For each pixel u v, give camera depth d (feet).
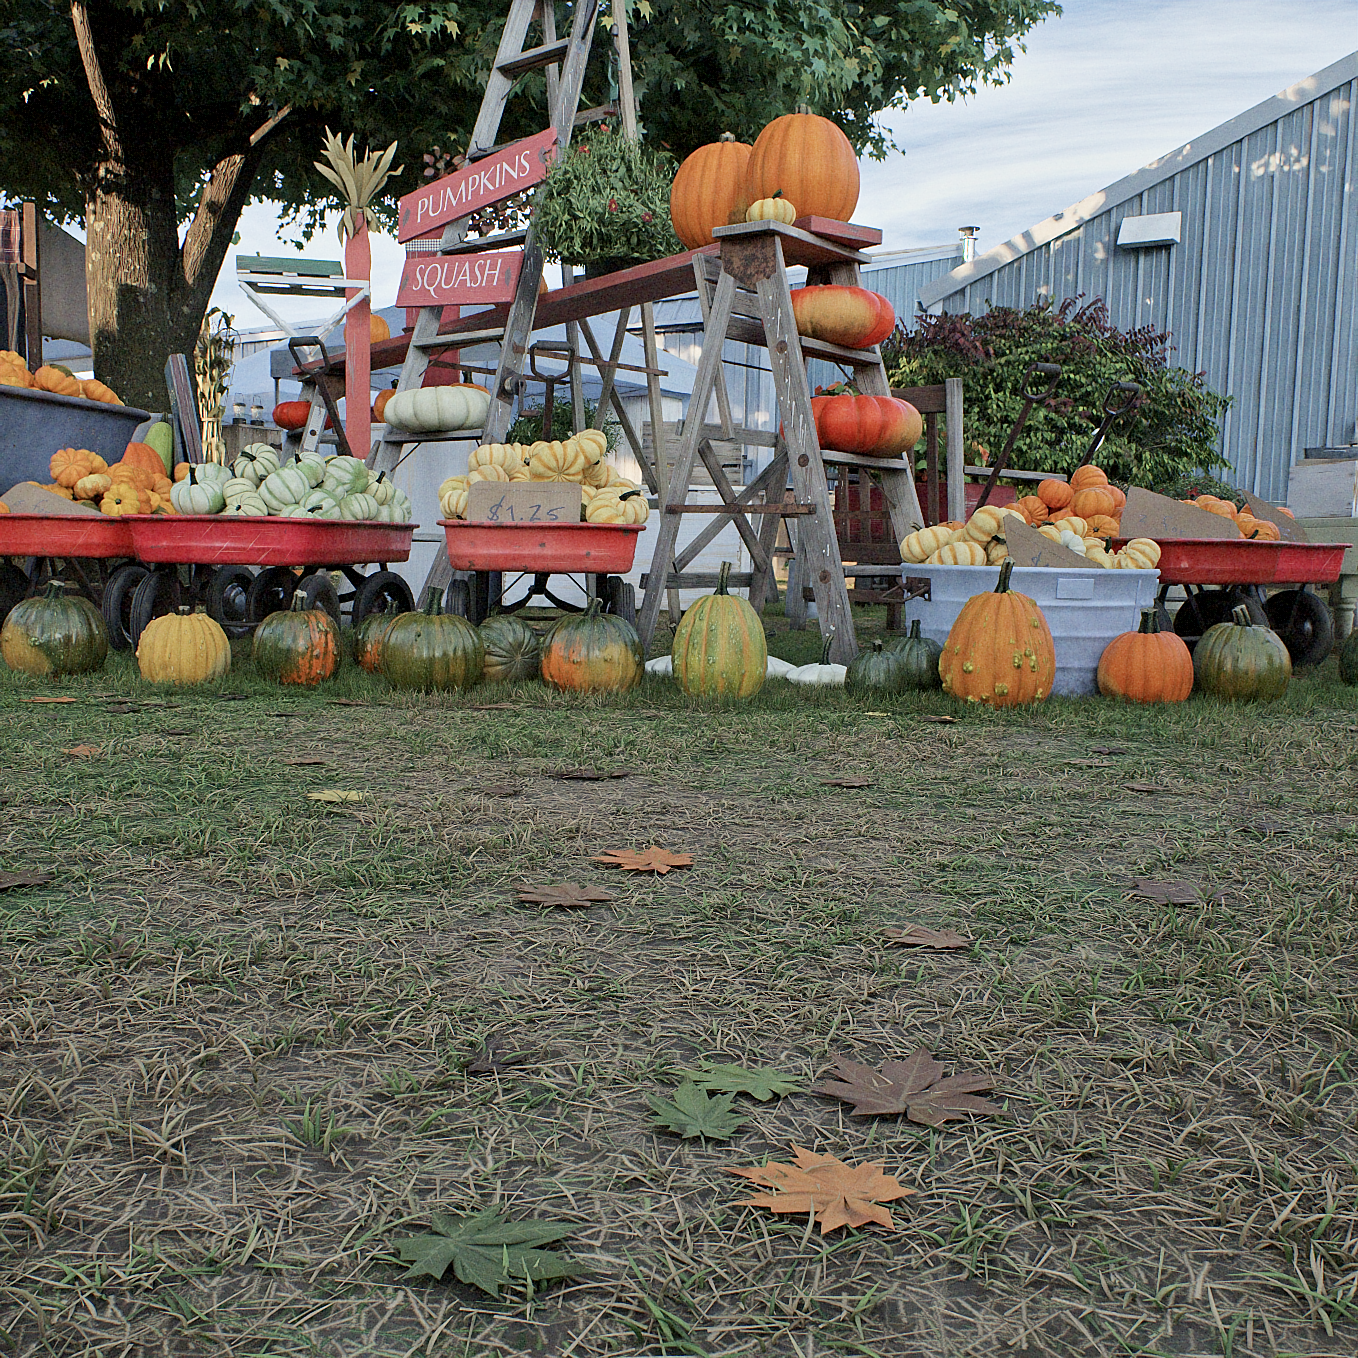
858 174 11.362
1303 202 41.389
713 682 8.341
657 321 57.461
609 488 9.565
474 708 8.160
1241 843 4.750
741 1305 1.797
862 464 10.852
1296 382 41.772
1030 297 46.328
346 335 17.481
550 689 8.353
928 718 8.015
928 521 14.411
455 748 6.403
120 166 26.519
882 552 14.907
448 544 9.139
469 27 22.110
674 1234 1.988
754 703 8.332
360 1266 1.875
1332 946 3.479
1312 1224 2.036
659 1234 1.981
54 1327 1.724
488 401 14.275
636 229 13.100
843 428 10.382
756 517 22.736
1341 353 41.099
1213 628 9.064
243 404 37.801
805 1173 2.168
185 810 4.904
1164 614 9.892
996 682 8.242
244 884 3.933
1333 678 10.810
